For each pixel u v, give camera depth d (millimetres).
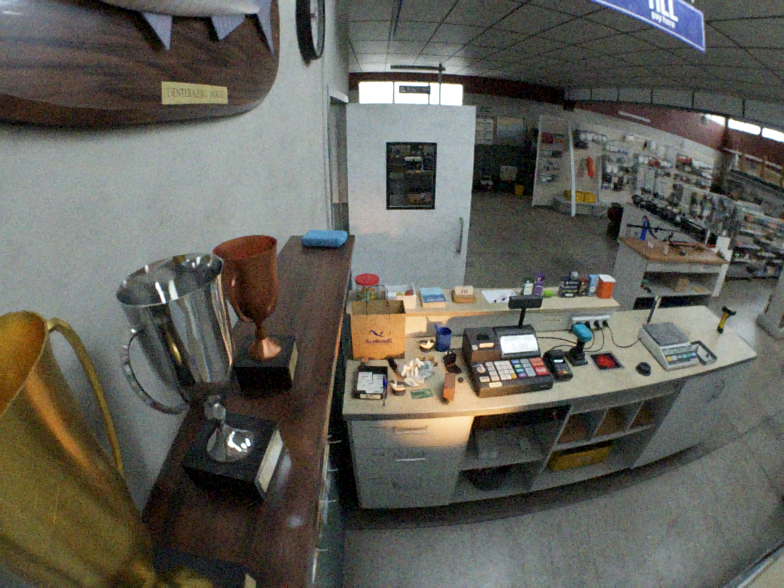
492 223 6595
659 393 1437
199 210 401
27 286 138
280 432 318
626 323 1803
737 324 3249
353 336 1506
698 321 1778
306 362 449
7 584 52
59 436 66
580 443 1554
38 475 51
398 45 4829
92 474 78
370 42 4590
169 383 202
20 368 87
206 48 319
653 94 4798
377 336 1515
